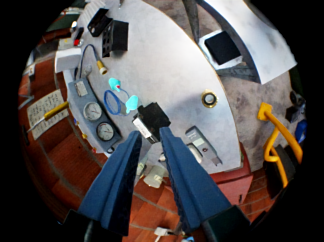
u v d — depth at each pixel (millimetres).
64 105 232
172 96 196
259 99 635
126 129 318
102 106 320
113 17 125
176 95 192
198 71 150
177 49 143
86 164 336
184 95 185
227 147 196
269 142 457
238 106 817
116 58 198
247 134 885
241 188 220
